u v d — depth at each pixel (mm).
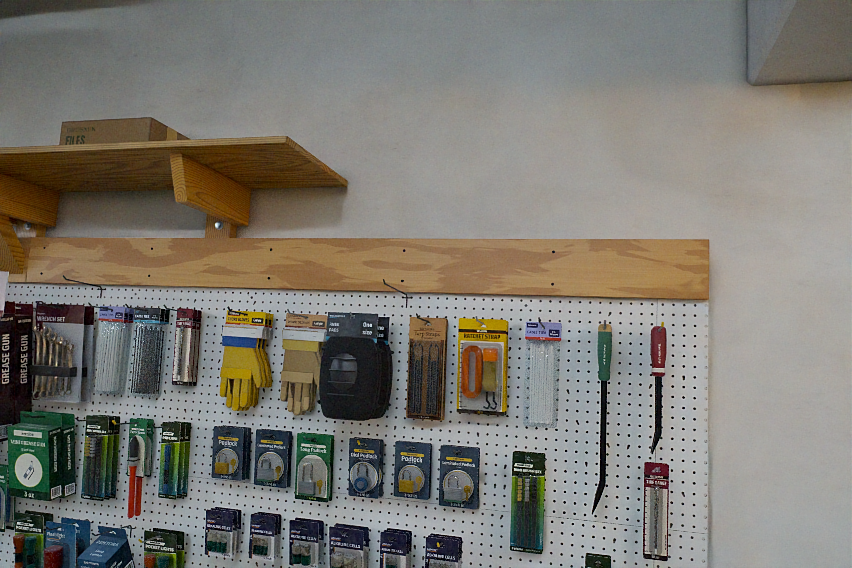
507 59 1918
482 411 1707
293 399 1845
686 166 1752
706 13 1789
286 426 1897
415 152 1955
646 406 1656
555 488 1687
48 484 1936
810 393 1610
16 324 2038
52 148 1794
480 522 1724
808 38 1478
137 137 1949
